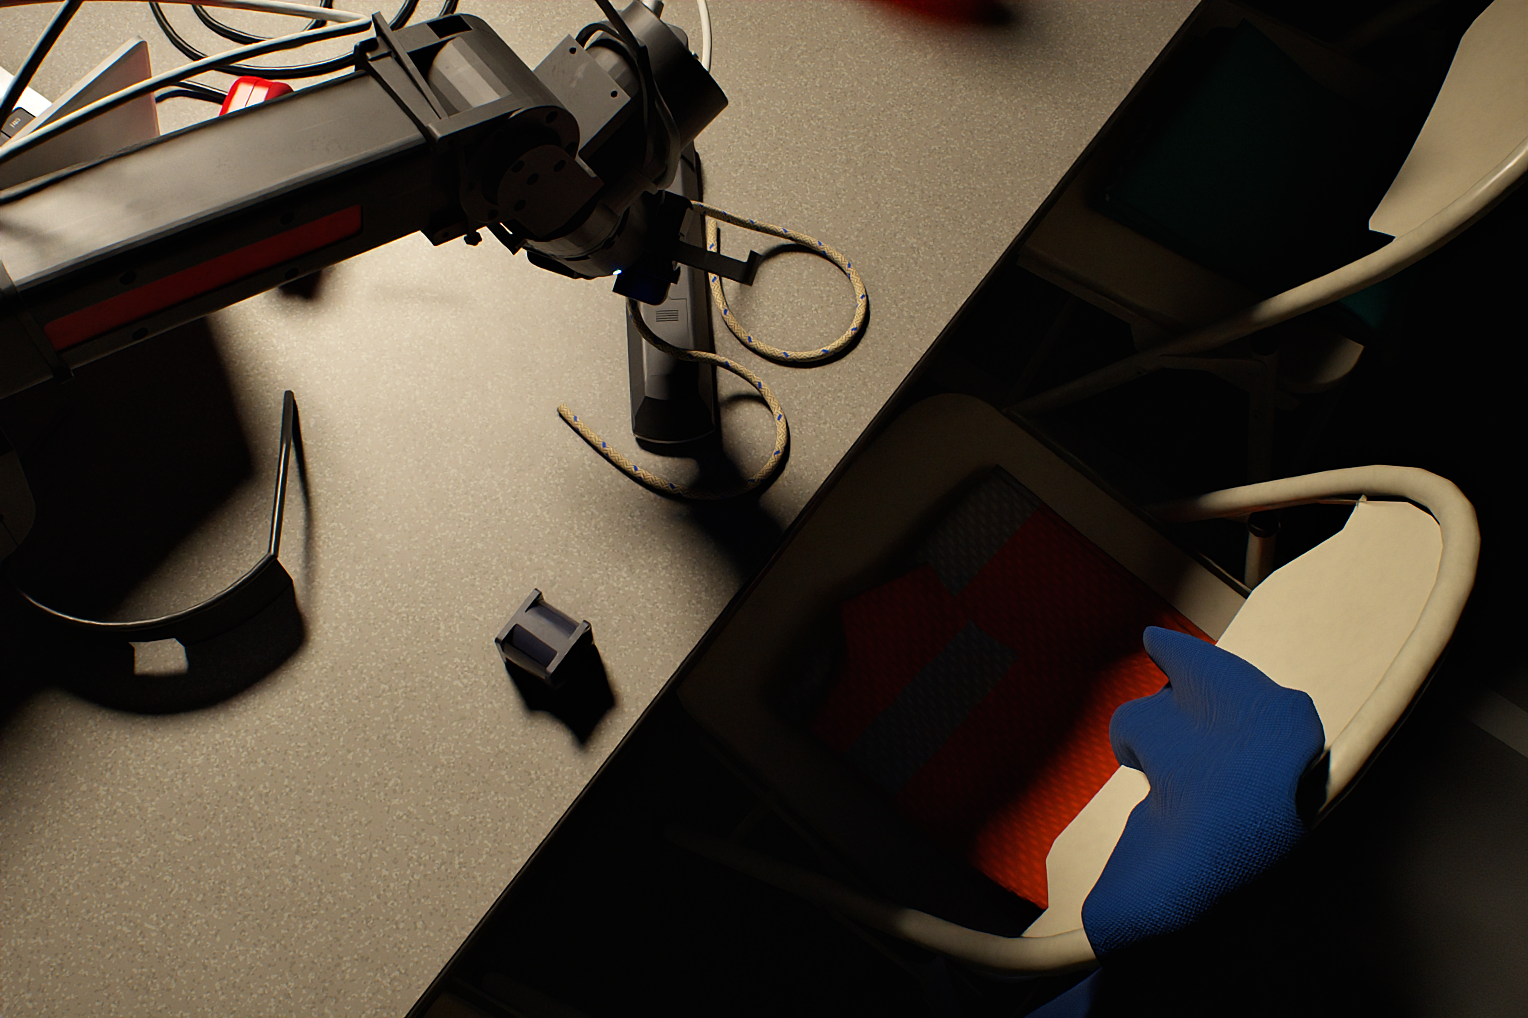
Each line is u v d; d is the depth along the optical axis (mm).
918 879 1040
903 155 952
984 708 1077
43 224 467
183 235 480
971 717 1073
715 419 862
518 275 899
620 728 778
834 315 897
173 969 717
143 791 754
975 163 952
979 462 1189
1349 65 1386
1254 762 729
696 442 855
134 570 805
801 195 935
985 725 1071
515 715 779
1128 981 775
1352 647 867
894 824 1057
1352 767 727
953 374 1736
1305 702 751
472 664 790
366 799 757
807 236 912
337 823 751
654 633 802
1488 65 1160
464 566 815
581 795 763
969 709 1076
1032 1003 1229
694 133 633
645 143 614
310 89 529
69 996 709
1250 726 761
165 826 747
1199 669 864
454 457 843
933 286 909
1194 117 1308
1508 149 1042
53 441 837
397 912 733
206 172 495
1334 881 800
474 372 868
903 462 1190
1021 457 1191
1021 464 1188
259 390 857
